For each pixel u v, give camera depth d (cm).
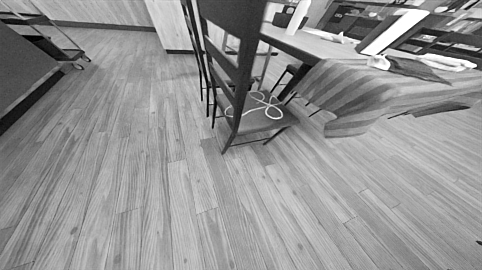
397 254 58.1
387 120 136.9
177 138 90.4
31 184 61.8
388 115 144.6
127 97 116.8
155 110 108.5
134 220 56.5
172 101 119.8
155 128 94.7
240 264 50.6
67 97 108.1
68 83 122.0
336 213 67.3
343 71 28.0
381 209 71.3
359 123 26.4
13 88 84.4
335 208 69.0
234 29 15.9
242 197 67.9
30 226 51.7
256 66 209.9
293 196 71.1
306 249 55.9
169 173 72.6
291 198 70.2
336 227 62.9
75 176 66.3
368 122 25.6
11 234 49.6
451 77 31.6
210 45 30.8
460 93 36.1
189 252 51.4
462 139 127.1
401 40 211.9
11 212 54.0
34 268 44.6
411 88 22.3
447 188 85.4
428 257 58.5
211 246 53.3
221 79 34.1
